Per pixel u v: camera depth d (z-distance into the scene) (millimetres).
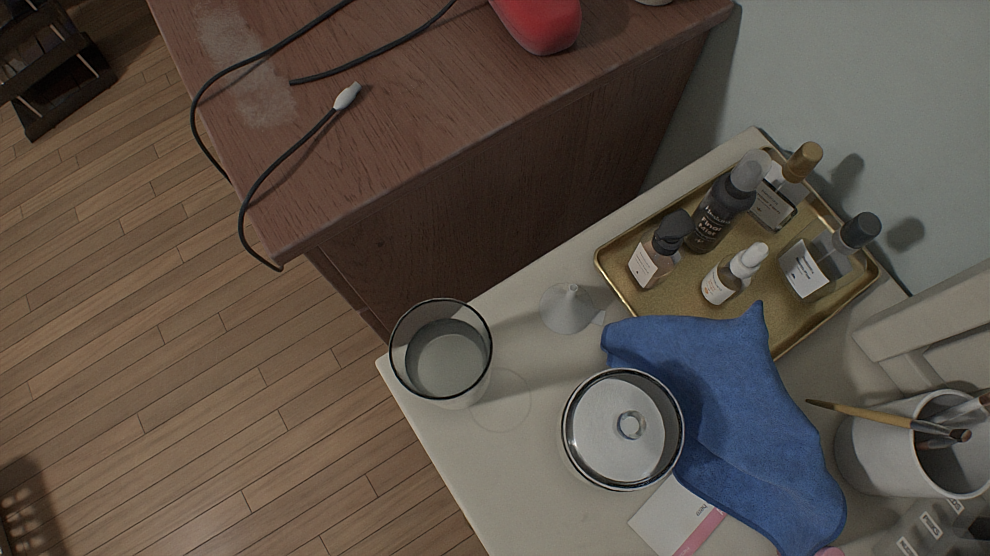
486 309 494
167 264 1321
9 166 1431
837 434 447
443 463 445
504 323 490
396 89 462
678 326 433
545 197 668
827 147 517
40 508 1098
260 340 1252
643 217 529
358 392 1211
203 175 1415
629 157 724
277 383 1216
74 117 1491
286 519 1109
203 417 1185
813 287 458
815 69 480
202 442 1165
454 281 723
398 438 1175
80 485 1121
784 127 553
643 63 496
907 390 456
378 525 1108
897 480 370
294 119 451
